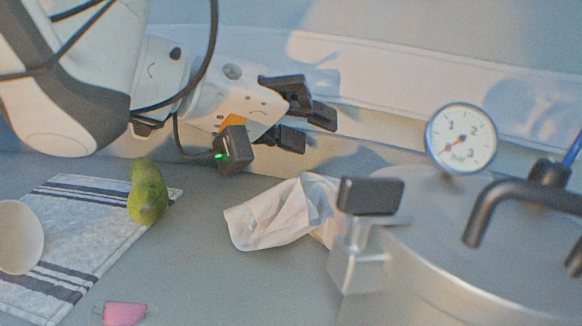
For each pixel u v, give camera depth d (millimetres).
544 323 153
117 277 388
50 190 534
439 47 388
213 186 539
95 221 462
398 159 483
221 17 451
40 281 378
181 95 287
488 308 162
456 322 184
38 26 181
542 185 147
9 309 349
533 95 360
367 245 209
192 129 556
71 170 595
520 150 424
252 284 380
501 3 338
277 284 380
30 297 360
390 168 262
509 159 437
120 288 375
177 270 396
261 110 396
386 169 260
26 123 252
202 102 389
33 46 184
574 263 160
